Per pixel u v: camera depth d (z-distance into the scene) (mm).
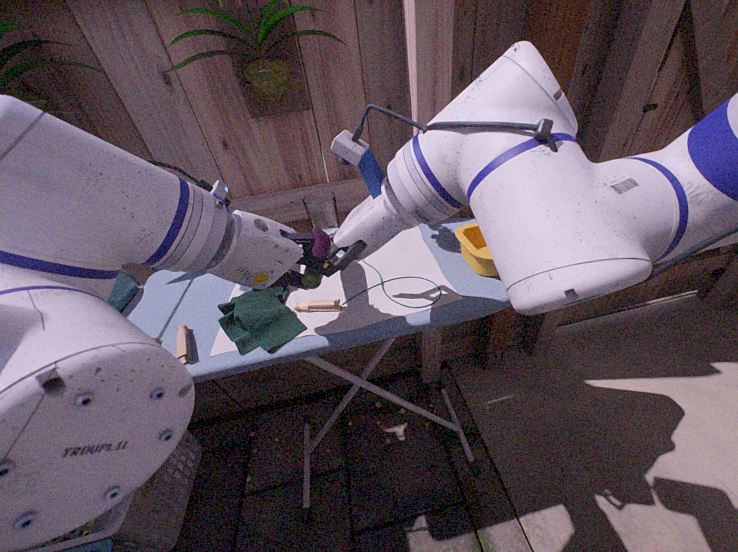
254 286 416
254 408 1364
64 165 210
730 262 1433
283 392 1327
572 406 1202
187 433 1131
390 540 926
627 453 1048
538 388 1280
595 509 934
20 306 168
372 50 685
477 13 684
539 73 220
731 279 1441
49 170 204
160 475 954
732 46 850
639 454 1042
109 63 608
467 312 513
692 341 1387
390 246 713
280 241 373
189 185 296
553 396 1244
